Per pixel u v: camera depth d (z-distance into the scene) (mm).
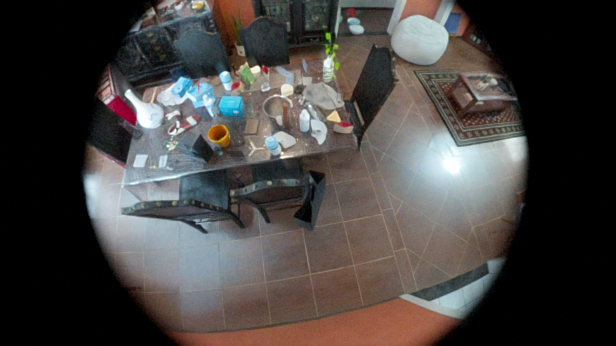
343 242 1868
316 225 1933
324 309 1621
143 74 2444
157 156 1383
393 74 1301
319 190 1447
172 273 1710
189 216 1357
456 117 2537
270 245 1850
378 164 2224
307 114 1355
